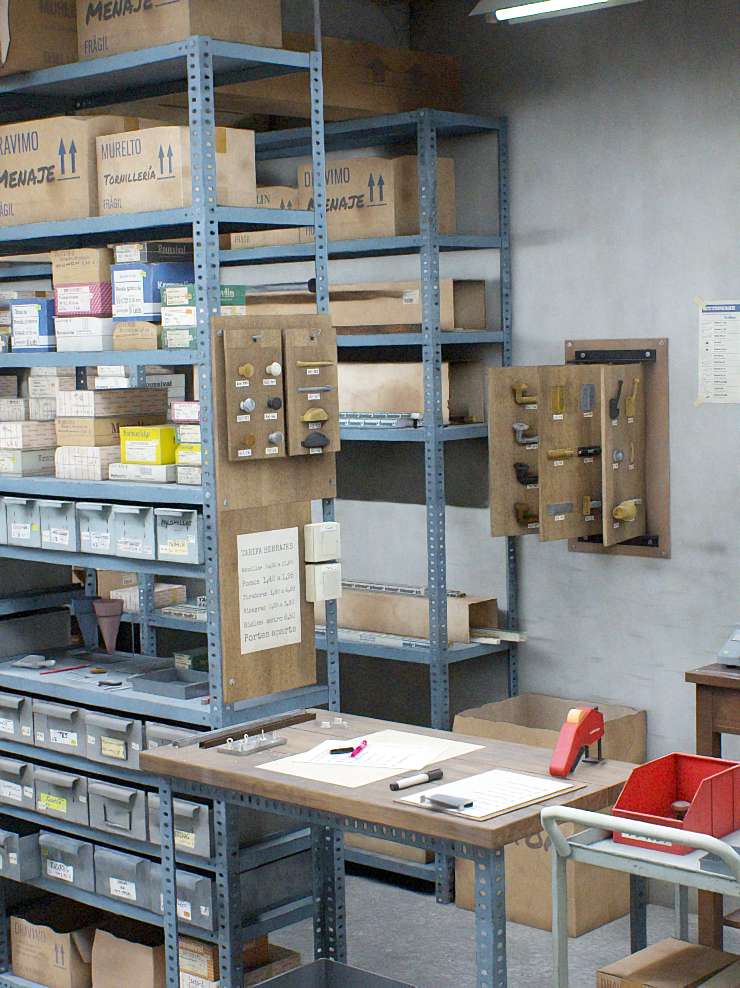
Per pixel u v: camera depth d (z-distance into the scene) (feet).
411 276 19.263
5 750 15.215
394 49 17.468
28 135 14.448
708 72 16.542
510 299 18.362
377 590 19.297
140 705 13.905
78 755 14.450
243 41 13.524
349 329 18.735
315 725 13.153
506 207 18.227
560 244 17.868
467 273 18.724
